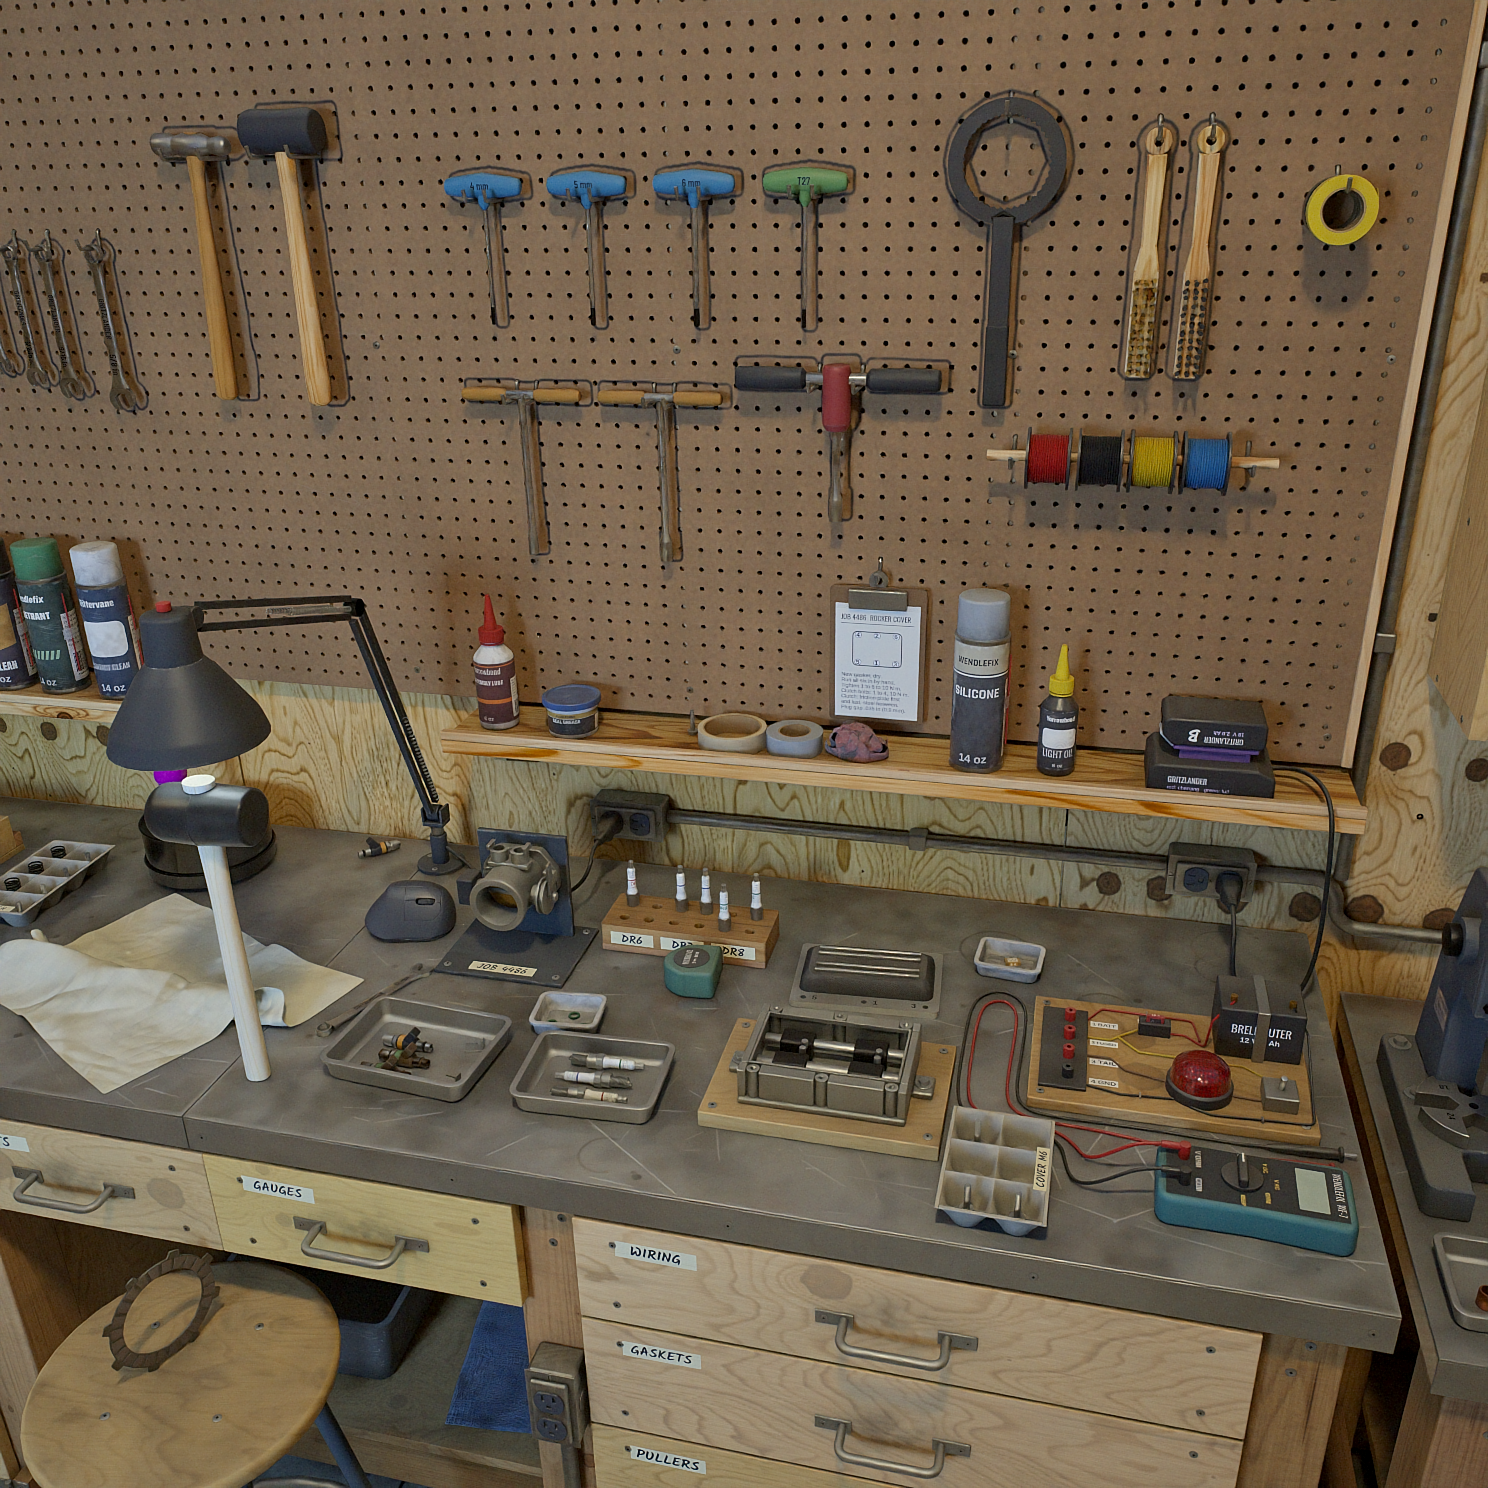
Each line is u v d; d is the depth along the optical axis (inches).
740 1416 54.92
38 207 67.62
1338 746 62.50
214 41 62.17
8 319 70.57
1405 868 65.06
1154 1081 56.03
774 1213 50.20
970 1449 52.50
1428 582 59.62
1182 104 53.78
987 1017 61.31
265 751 78.96
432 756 76.23
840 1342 50.15
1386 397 56.20
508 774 75.47
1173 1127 54.19
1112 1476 51.25
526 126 60.29
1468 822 63.43
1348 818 58.74
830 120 57.15
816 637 66.65
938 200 57.37
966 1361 50.73
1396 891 65.63
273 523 71.58
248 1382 56.96
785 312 60.77
